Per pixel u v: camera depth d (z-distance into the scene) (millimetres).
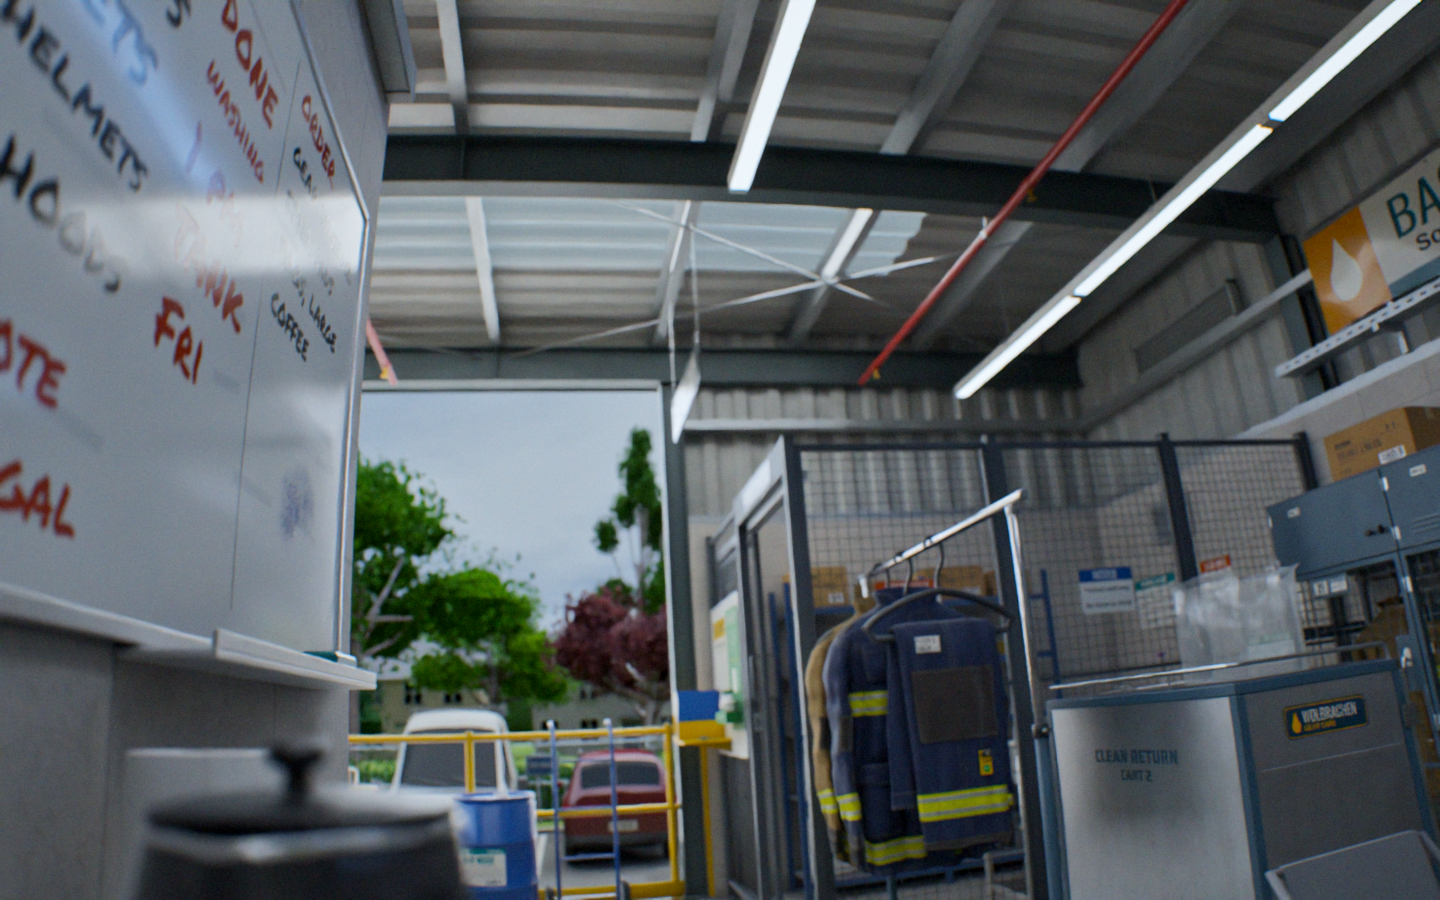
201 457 760
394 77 1577
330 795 294
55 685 518
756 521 4579
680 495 6052
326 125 1169
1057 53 3766
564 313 6096
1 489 452
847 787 2584
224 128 791
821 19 3545
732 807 5110
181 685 720
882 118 4251
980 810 2393
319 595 1157
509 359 6147
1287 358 4634
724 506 6161
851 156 4202
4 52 443
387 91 1613
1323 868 1335
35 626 499
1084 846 2579
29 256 478
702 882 5292
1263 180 4469
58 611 502
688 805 5429
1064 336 6674
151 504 653
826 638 2991
